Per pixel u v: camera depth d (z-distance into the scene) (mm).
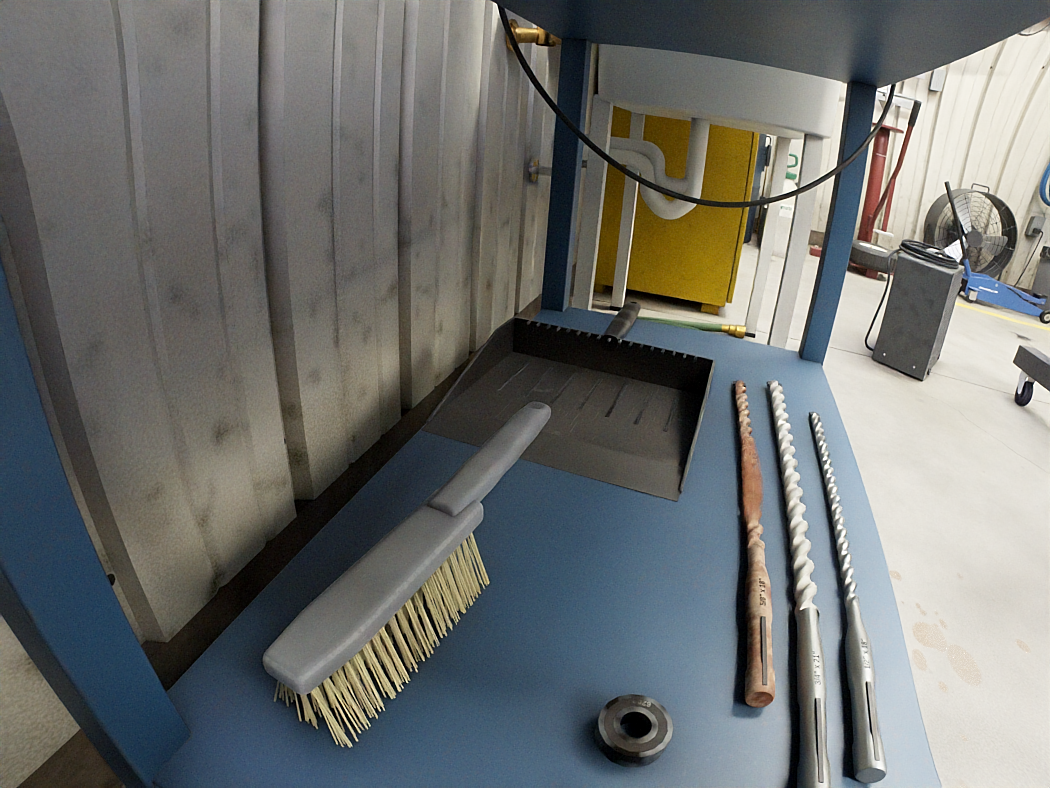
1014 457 954
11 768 281
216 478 447
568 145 767
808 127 780
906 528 744
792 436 551
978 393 1255
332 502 640
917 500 810
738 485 491
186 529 419
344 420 633
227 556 474
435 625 338
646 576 387
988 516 769
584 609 357
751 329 1430
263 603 337
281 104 417
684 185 1109
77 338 294
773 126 809
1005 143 2334
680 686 304
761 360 765
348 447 656
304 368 540
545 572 386
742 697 295
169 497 396
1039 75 2189
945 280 1163
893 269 2318
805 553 390
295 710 272
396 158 609
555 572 387
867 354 1419
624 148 1116
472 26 690
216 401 432
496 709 287
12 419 144
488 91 794
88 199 277
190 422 407
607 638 336
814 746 246
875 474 878
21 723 282
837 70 563
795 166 2718
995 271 2441
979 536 722
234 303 429
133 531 363
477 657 318
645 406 606
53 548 164
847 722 272
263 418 495
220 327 420
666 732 263
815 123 773
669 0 413
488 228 923
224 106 359
